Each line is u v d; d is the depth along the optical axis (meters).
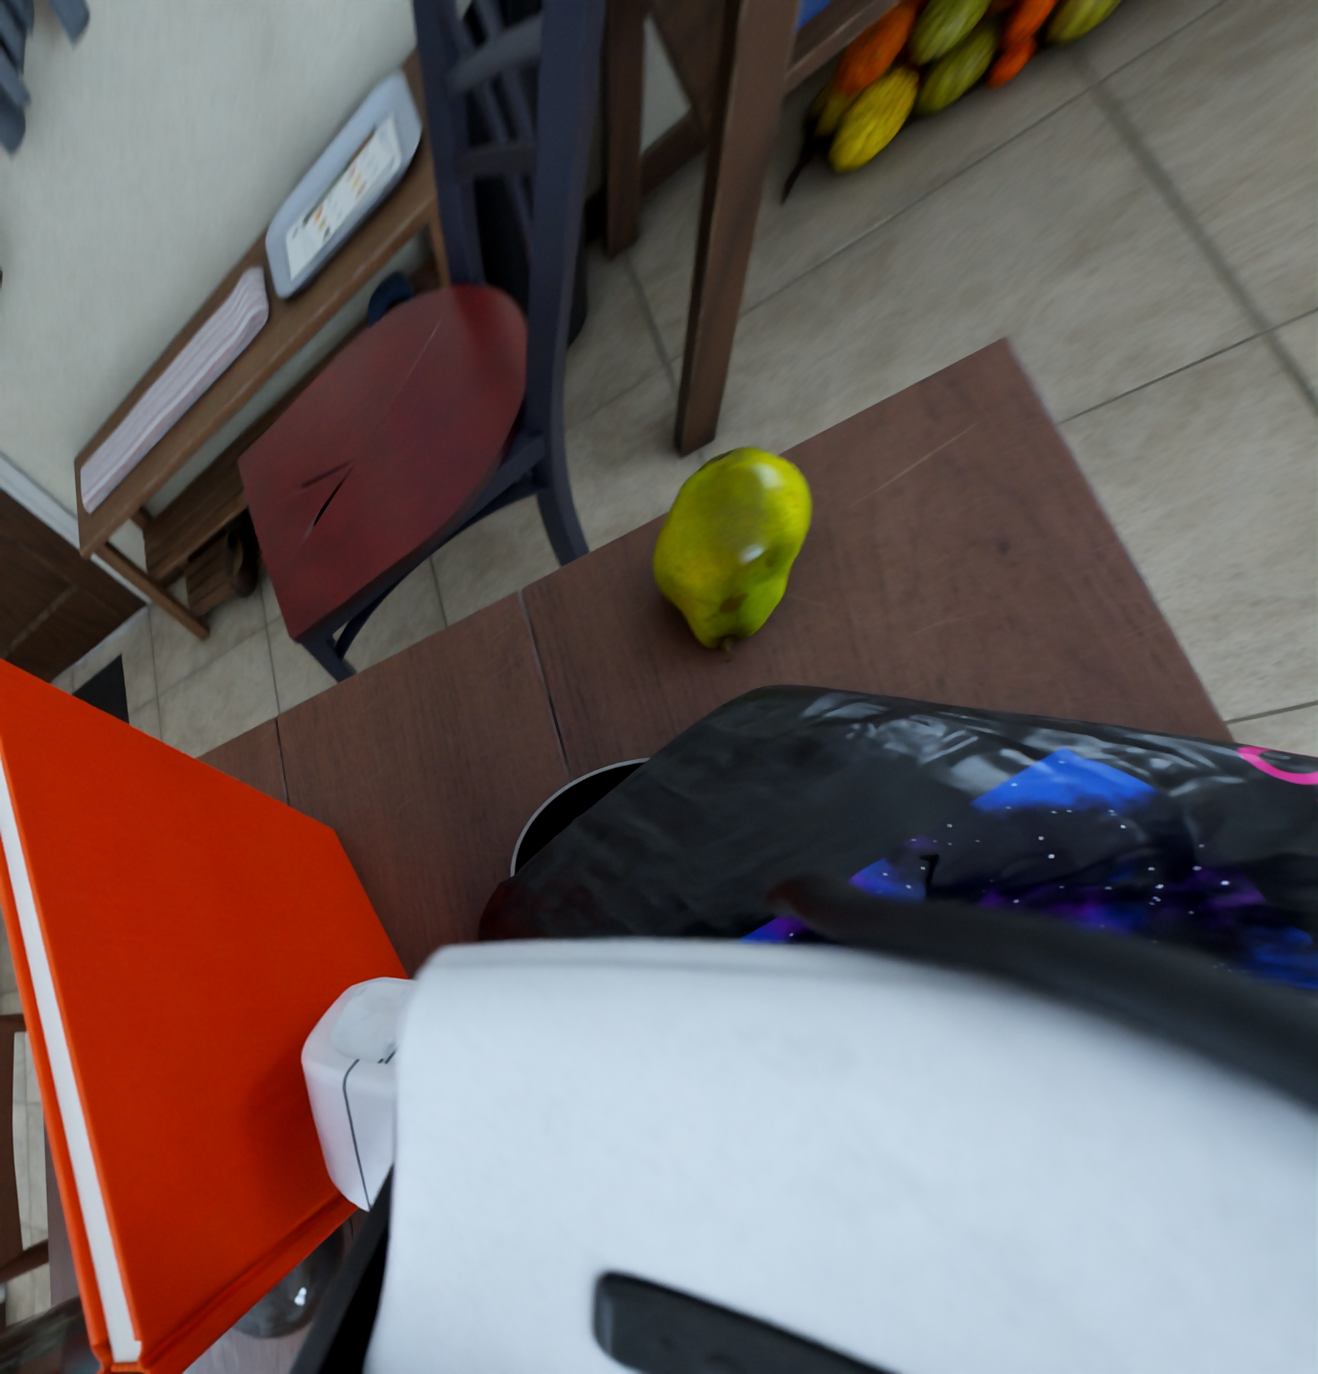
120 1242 0.120
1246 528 0.588
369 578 0.764
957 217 0.740
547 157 0.423
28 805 0.170
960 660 0.243
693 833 0.244
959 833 0.197
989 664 0.238
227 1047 0.185
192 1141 0.151
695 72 0.601
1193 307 0.620
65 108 0.817
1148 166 0.649
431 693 0.398
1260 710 0.573
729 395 0.879
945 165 0.752
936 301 0.745
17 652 1.932
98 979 0.155
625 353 0.978
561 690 0.344
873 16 0.523
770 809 0.227
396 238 0.790
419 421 0.737
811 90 0.849
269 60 0.796
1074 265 0.675
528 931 0.290
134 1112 0.141
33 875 0.156
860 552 0.266
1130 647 0.216
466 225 0.676
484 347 0.689
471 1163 0.056
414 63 0.791
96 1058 0.140
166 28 0.761
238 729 1.488
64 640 1.900
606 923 0.261
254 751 0.500
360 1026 0.170
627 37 0.766
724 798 0.239
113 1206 0.123
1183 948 0.189
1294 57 0.595
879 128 0.764
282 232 0.921
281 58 0.796
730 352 0.758
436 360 0.729
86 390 1.179
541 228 0.467
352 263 0.829
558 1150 0.050
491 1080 0.054
